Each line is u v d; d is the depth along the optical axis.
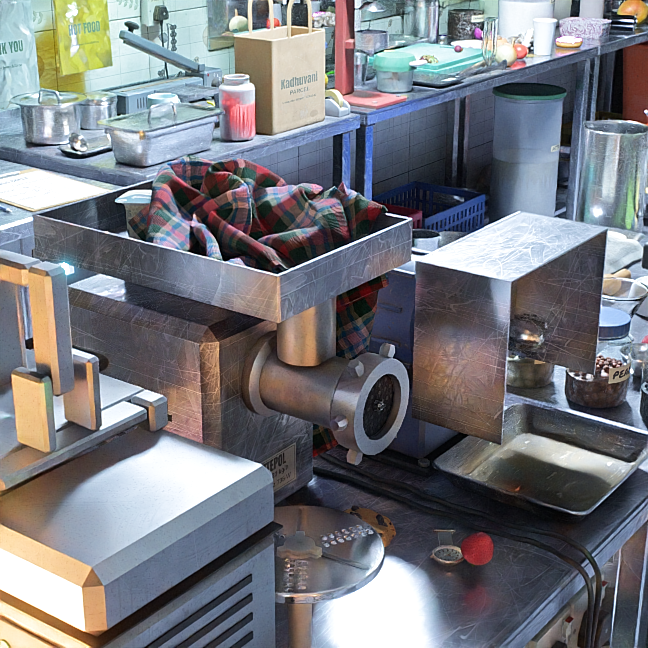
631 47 5.882
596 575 1.454
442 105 5.418
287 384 1.371
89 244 1.370
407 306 1.608
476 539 1.405
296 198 1.433
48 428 1.049
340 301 1.485
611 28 5.331
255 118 3.446
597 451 1.701
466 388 1.513
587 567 1.469
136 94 3.623
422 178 5.416
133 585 0.971
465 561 1.450
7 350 1.184
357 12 4.490
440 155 5.498
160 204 1.400
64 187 2.972
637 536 1.710
